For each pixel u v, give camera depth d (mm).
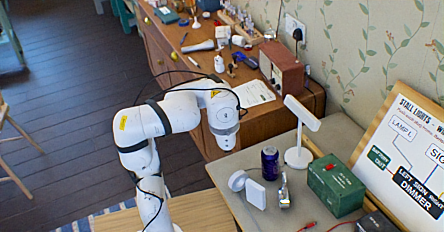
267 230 1198
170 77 2472
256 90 1681
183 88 952
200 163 2494
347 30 1407
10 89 3377
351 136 1474
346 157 1396
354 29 1371
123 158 941
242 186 1316
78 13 4475
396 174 1177
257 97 1642
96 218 1390
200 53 1968
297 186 1316
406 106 1165
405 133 1162
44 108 3116
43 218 2280
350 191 1154
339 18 1427
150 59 2942
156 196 1073
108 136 2782
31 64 3674
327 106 1693
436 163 1079
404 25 1162
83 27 4180
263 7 1937
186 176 2421
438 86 1121
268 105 1597
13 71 3606
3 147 2798
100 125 2886
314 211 1235
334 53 1523
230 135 962
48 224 2244
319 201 1262
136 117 890
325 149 1435
